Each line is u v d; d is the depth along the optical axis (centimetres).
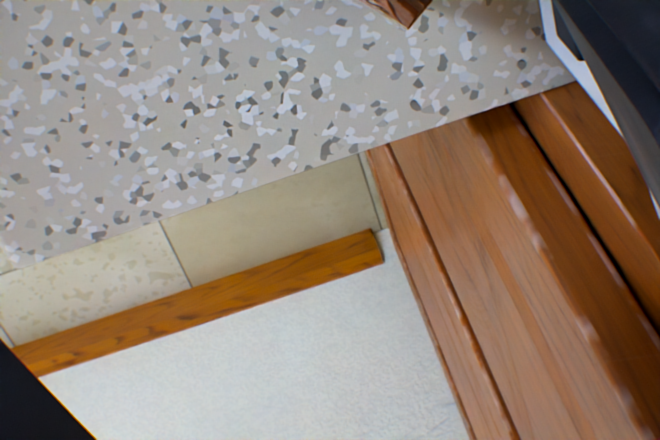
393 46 30.0
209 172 31.5
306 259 151.0
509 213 33.8
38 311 149.9
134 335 148.4
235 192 32.1
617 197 27.6
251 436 128.8
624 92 6.8
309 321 142.4
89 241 32.1
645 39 6.9
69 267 146.0
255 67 29.5
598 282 28.9
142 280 150.2
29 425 11.2
